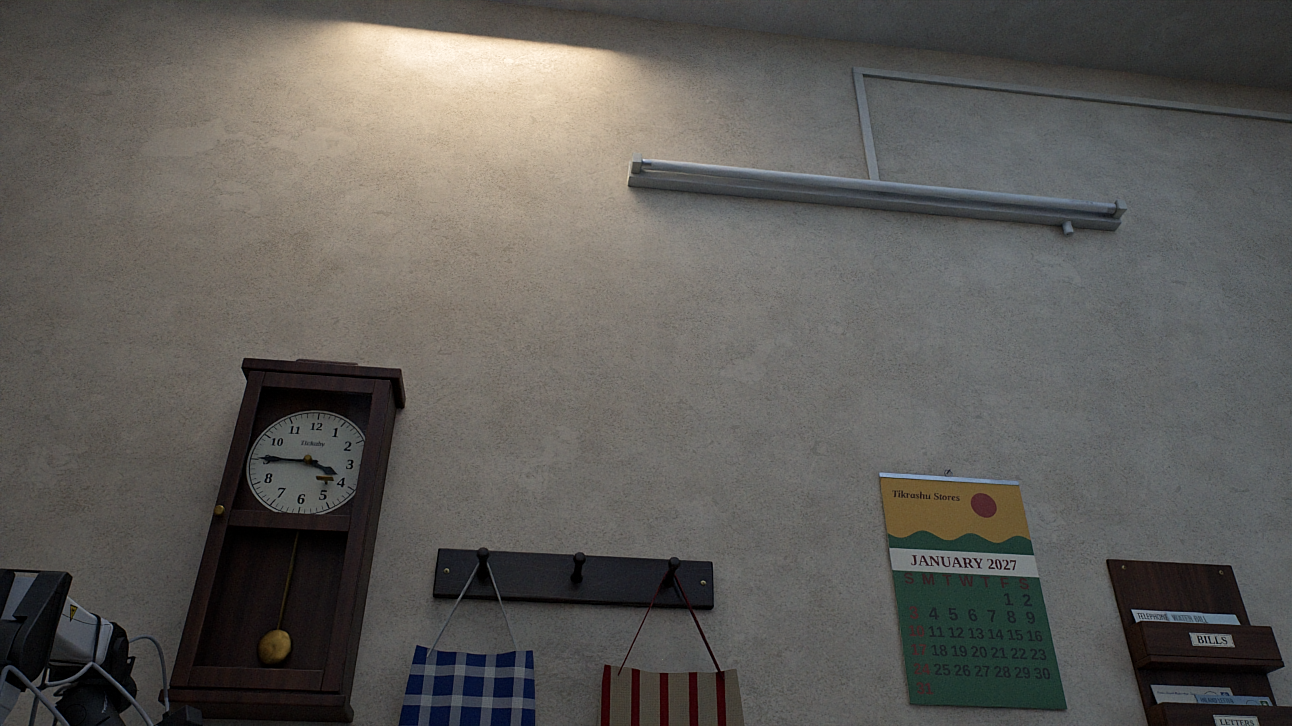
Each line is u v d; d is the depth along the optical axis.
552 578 1.797
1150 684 1.852
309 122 2.322
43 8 2.401
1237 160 2.699
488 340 2.069
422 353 2.031
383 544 1.807
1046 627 1.887
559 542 1.854
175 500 1.798
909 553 1.931
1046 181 2.553
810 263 2.299
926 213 2.430
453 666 1.665
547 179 2.328
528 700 1.657
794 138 2.512
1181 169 2.648
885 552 1.934
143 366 1.931
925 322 2.252
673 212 2.326
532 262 2.193
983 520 1.992
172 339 1.971
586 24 2.636
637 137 2.440
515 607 1.778
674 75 2.576
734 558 1.884
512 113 2.426
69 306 1.979
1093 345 2.283
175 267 2.061
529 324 2.104
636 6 2.649
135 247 2.074
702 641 1.791
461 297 2.118
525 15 2.622
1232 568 2.019
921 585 1.899
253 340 1.994
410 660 1.704
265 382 1.818
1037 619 1.894
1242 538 2.060
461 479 1.895
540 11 2.639
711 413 2.048
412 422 1.945
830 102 2.602
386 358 2.014
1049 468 2.088
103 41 2.370
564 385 2.036
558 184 2.324
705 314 2.181
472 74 2.479
